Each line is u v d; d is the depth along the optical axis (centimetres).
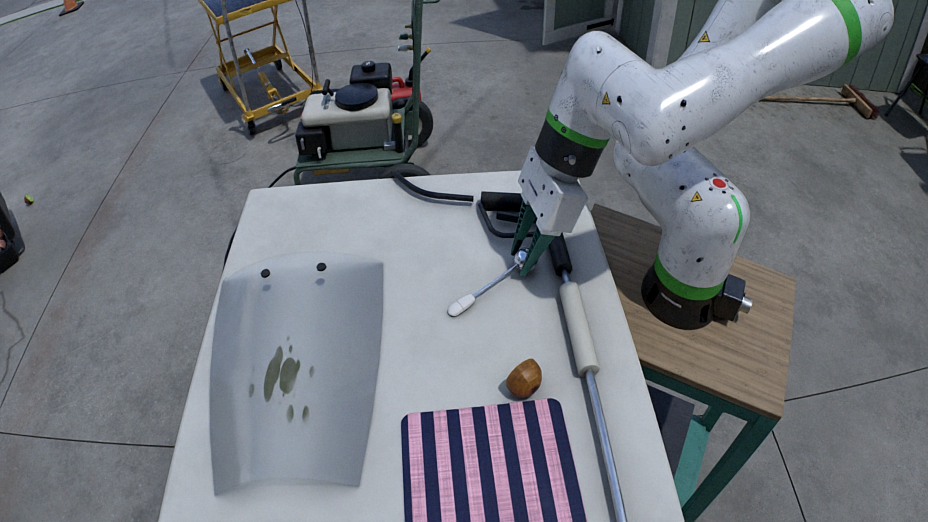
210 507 66.0
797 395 153.1
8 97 349.5
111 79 342.4
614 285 92.0
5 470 139.6
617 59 66.3
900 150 251.3
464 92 290.6
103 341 178.8
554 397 77.1
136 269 204.8
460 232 102.3
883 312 172.9
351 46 341.6
